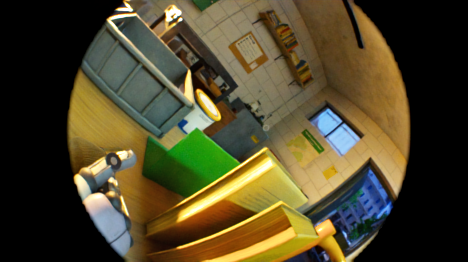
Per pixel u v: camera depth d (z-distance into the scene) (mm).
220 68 1036
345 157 2327
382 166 1798
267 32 2393
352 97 2635
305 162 2722
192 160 269
